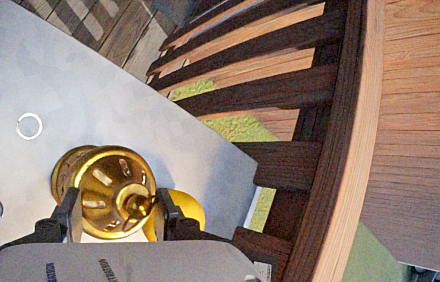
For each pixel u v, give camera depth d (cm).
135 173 16.6
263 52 49.3
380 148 128.4
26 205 21.0
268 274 10.9
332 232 27.0
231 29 64.2
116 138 25.9
